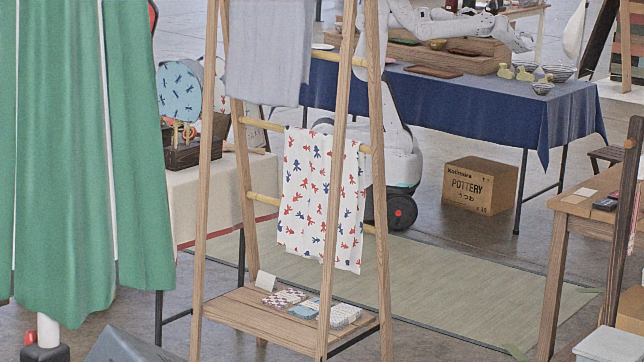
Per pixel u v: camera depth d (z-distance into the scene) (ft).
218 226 12.748
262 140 20.590
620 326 12.274
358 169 11.646
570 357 12.412
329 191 11.017
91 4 5.690
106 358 3.737
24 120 5.701
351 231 11.713
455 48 19.393
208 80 11.661
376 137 11.229
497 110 17.775
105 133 5.932
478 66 18.860
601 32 30.132
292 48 11.171
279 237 12.306
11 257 5.898
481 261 16.949
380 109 11.173
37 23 5.620
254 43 11.466
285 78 11.316
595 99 18.947
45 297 5.910
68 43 5.581
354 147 11.462
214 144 12.999
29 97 5.673
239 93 11.673
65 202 5.734
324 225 11.873
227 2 11.727
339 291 15.480
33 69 5.651
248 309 12.304
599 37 30.187
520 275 16.497
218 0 11.464
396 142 18.116
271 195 13.425
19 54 5.676
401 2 16.911
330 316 12.053
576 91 18.241
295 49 11.126
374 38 10.793
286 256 16.645
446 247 17.433
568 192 12.262
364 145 11.439
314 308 12.334
